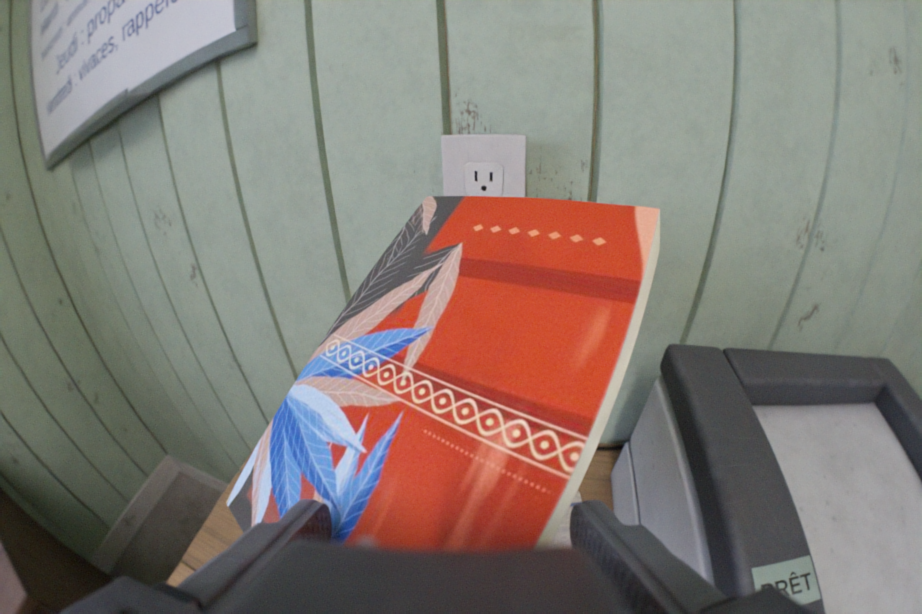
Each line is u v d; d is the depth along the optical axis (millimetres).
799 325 311
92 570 556
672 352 283
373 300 180
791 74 181
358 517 115
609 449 446
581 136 283
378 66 282
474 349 136
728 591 118
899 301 233
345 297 441
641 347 385
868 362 220
